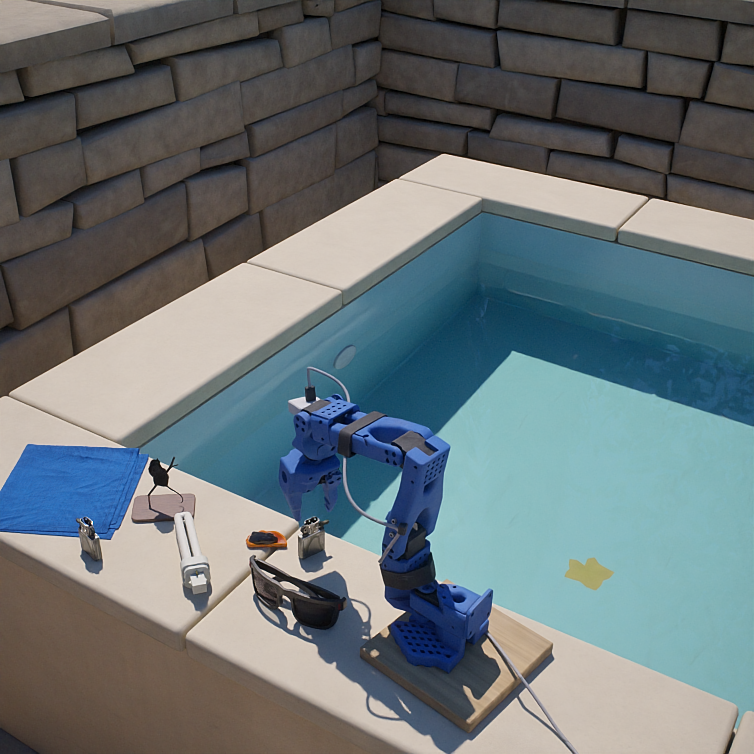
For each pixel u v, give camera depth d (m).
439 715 1.053
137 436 1.521
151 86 2.349
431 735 1.030
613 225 2.279
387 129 3.328
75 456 1.434
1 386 2.203
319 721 1.073
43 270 2.213
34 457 1.427
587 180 3.033
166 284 2.594
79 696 1.426
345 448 1.068
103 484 1.381
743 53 2.638
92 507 1.336
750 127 2.714
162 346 1.735
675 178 2.897
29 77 2.043
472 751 1.013
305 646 1.134
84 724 1.458
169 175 2.489
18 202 2.126
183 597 1.198
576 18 2.831
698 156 2.821
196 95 2.501
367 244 2.147
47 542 1.278
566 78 2.940
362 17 3.043
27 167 2.097
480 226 2.450
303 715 1.084
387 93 3.295
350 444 1.064
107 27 2.155
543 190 2.469
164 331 1.783
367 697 1.072
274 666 1.107
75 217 2.284
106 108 2.243
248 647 1.131
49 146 2.144
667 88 2.786
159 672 1.271
